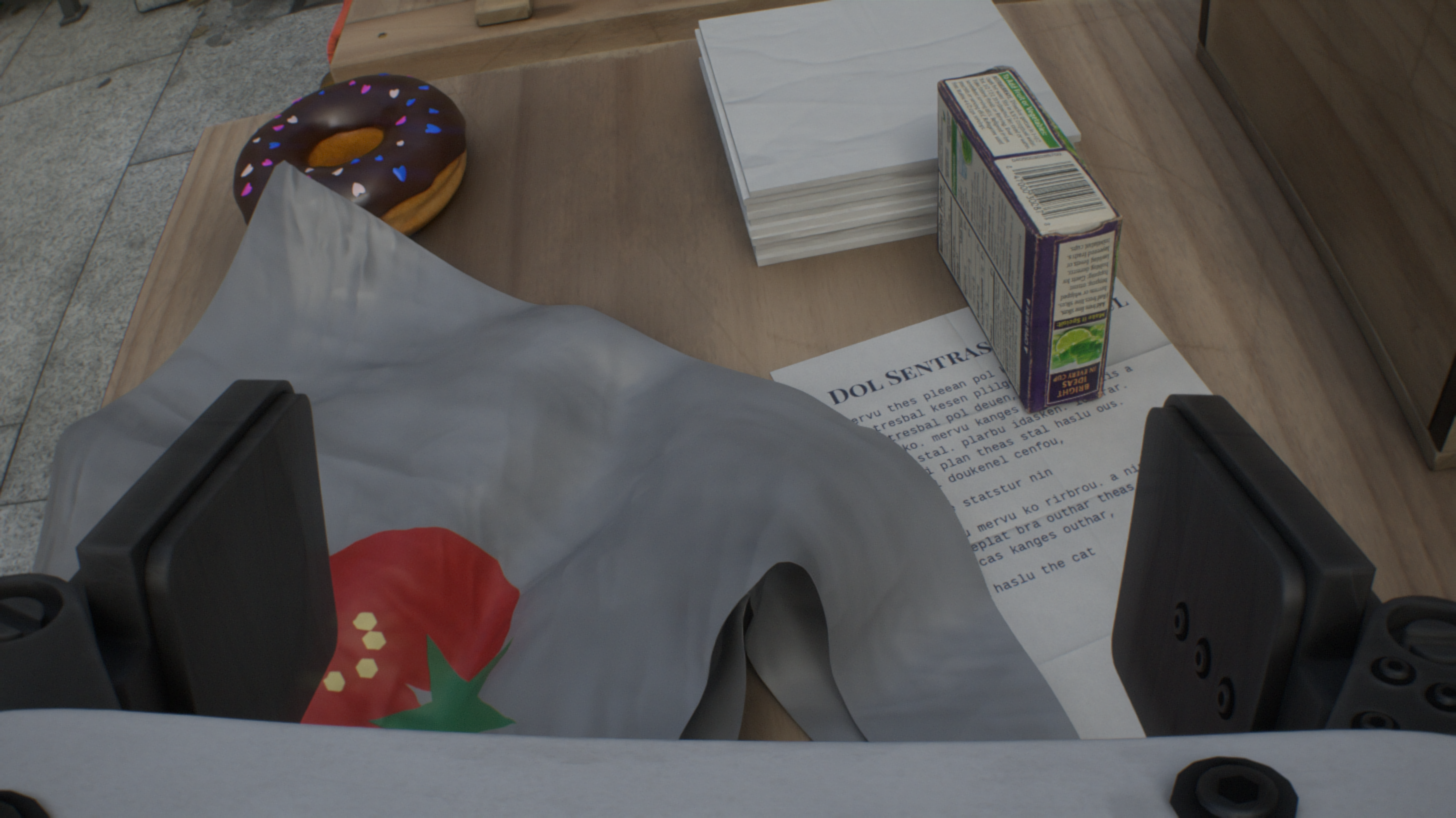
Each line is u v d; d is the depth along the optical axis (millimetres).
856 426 373
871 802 55
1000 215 367
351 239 459
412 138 479
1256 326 409
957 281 435
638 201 490
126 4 2684
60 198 2133
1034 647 339
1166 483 116
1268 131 455
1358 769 57
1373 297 387
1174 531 114
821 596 318
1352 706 74
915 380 410
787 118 462
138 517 92
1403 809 52
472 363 416
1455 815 51
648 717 306
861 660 334
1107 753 60
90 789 53
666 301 450
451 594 362
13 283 1976
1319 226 423
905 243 456
